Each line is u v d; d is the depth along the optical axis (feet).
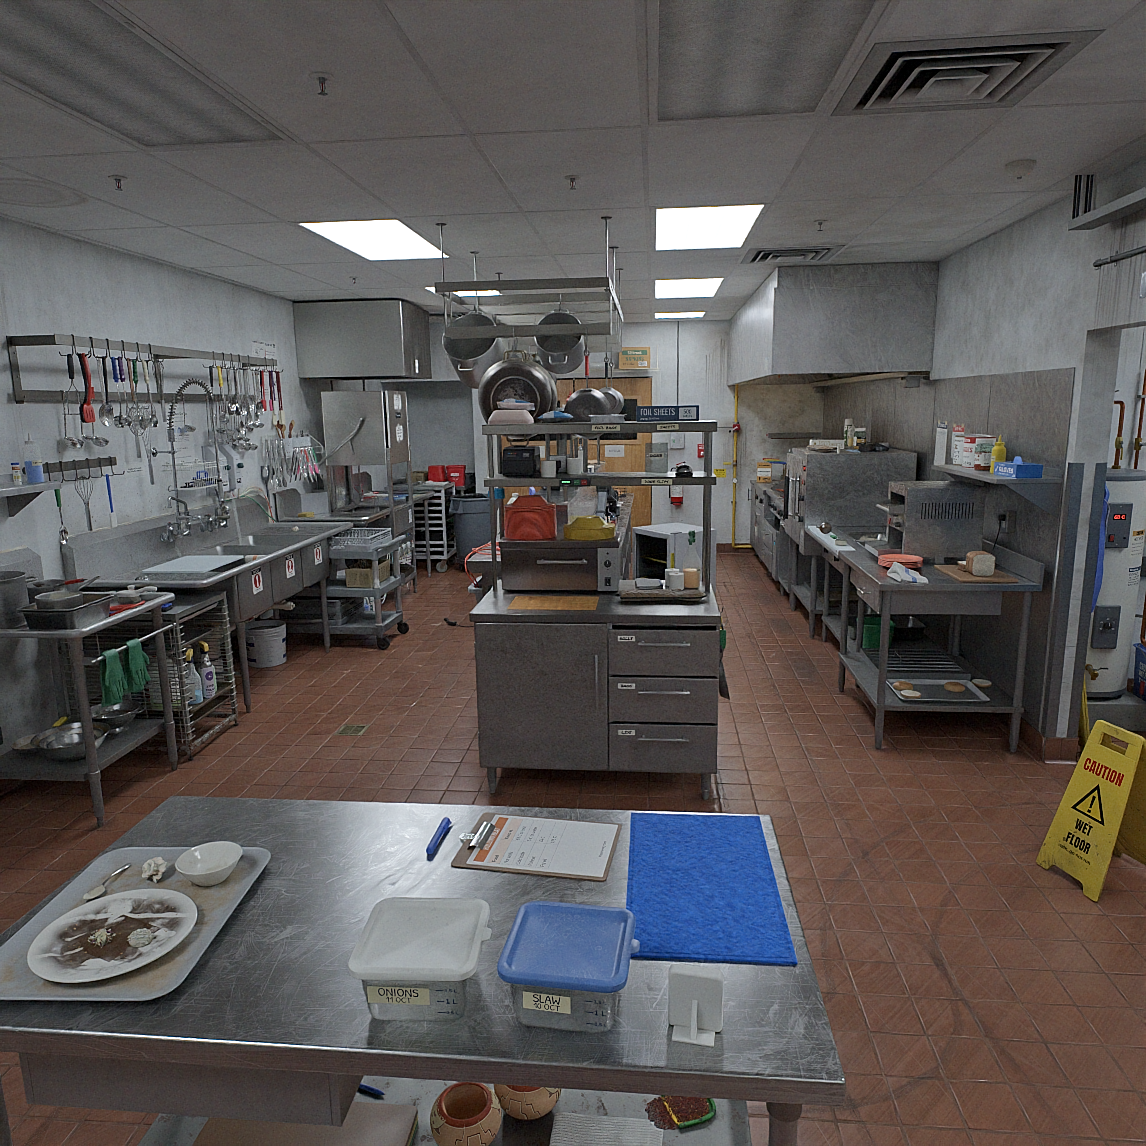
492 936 4.792
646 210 13.574
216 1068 4.302
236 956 4.654
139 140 9.694
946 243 16.900
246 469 21.421
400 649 21.003
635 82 8.179
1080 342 12.747
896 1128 6.958
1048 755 13.856
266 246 16.046
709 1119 6.070
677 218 14.251
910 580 13.737
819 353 19.703
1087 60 7.832
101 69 7.674
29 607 11.886
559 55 7.517
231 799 6.536
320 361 24.342
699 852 5.624
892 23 6.990
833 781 13.311
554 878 5.369
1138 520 14.495
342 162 10.668
